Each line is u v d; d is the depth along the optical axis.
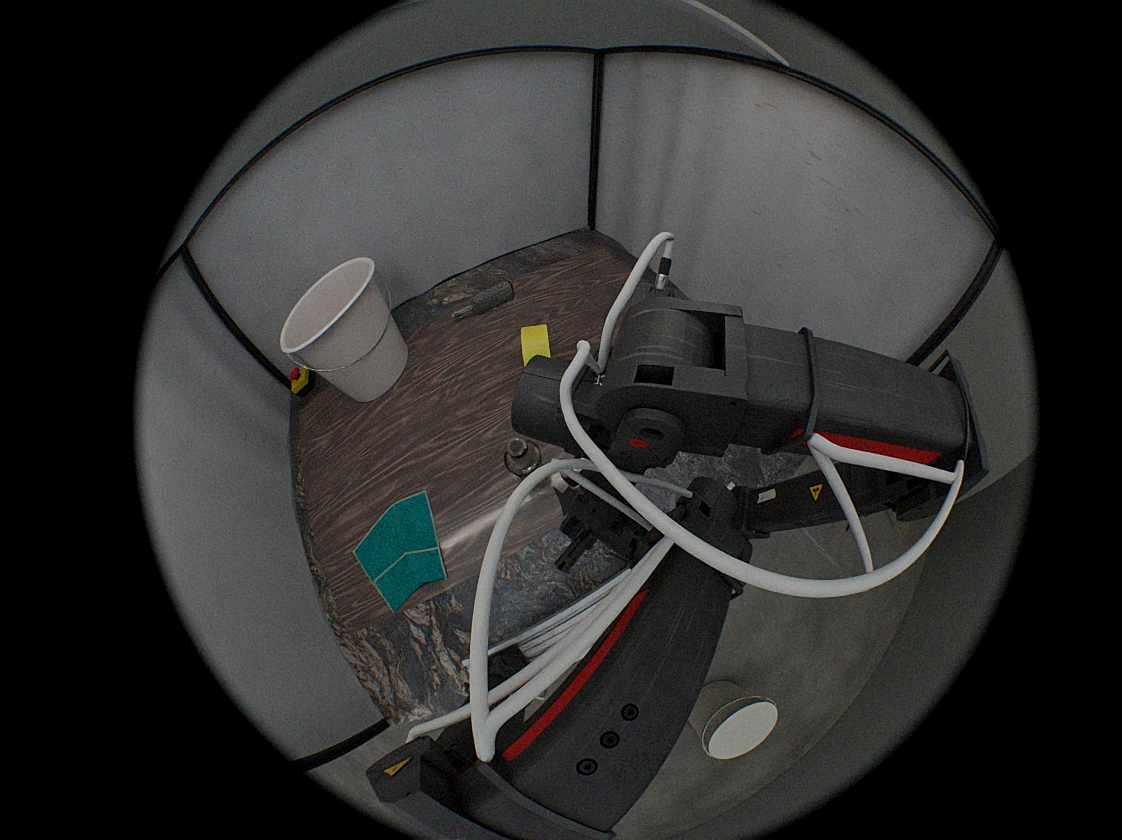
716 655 0.887
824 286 0.394
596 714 0.064
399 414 0.562
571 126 0.543
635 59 0.287
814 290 0.419
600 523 0.244
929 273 0.161
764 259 0.483
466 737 0.079
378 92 0.178
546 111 0.466
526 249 0.848
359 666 0.297
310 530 0.421
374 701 0.258
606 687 0.075
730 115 0.287
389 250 0.571
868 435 0.091
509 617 0.401
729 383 0.105
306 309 0.420
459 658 0.353
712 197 0.481
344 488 0.476
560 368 0.197
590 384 0.182
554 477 0.515
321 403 0.569
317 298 0.440
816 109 0.141
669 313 0.132
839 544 1.080
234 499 0.230
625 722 0.063
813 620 0.902
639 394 0.121
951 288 0.123
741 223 0.479
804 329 0.114
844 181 0.213
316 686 0.161
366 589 0.386
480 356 0.634
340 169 0.292
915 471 0.066
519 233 0.798
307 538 0.410
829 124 0.147
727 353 0.114
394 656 0.331
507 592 0.421
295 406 0.564
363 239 0.494
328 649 0.274
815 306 0.439
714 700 0.670
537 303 0.716
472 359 0.630
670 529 0.094
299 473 0.478
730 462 0.537
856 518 0.093
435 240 0.650
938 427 0.065
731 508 0.262
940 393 0.070
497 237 0.767
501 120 0.433
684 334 0.125
